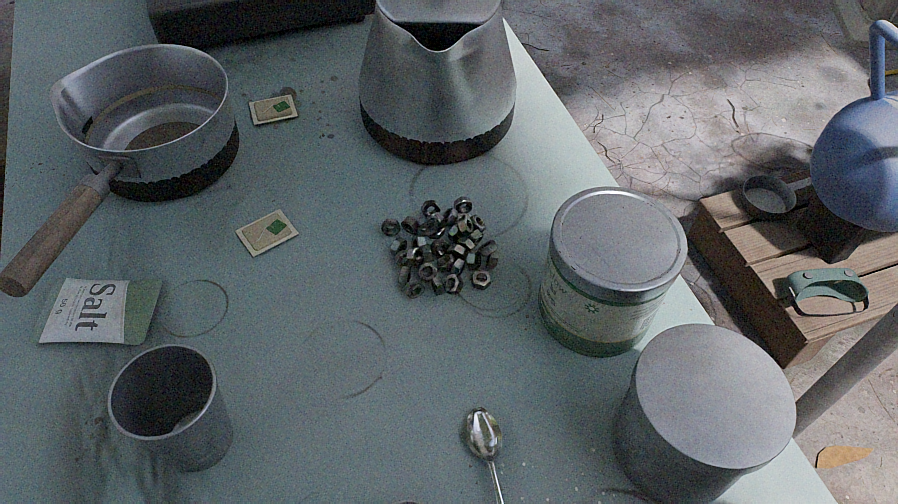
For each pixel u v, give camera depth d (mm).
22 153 727
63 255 645
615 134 1861
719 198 1530
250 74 815
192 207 685
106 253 647
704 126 1888
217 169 689
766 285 1386
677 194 1728
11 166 715
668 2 2261
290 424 546
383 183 710
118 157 619
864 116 1208
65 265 638
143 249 651
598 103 1939
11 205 682
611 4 2247
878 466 1302
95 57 830
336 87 804
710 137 1861
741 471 431
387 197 698
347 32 871
